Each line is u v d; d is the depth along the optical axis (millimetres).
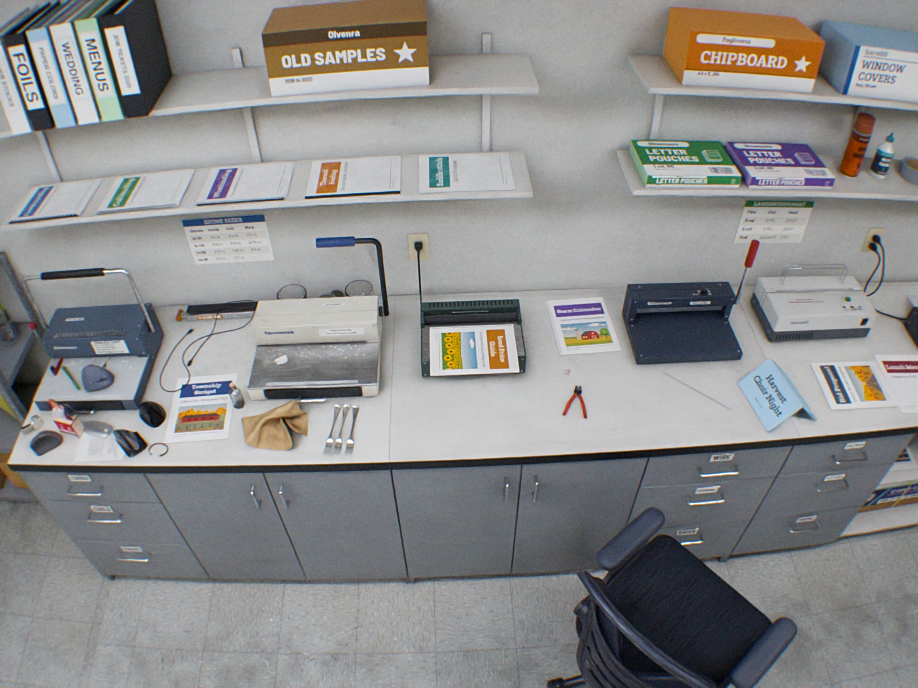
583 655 1936
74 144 2042
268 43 1637
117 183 2079
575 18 1870
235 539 2370
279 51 1655
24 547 2747
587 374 2286
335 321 2261
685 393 2220
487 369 2184
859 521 2709
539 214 2354
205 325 2472
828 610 2537
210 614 2580
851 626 2476
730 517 2424
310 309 2304
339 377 2199
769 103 2068
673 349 2308
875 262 2558
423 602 2639
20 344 2467
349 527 2325
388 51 1686
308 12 1719
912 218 2403
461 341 2274
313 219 2323
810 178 1990
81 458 2036
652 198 2322
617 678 1848
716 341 2333
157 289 2499
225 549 2422
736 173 1990
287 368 2228
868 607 2528
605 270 2542
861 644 2415
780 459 2174
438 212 2330
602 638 1818
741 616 1990
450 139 2136
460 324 2341
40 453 2035
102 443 2081
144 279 2461
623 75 2000
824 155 2182
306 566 2525
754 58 1720
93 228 2282
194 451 2067
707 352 2296
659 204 2341
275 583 2689
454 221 2359
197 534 2342
